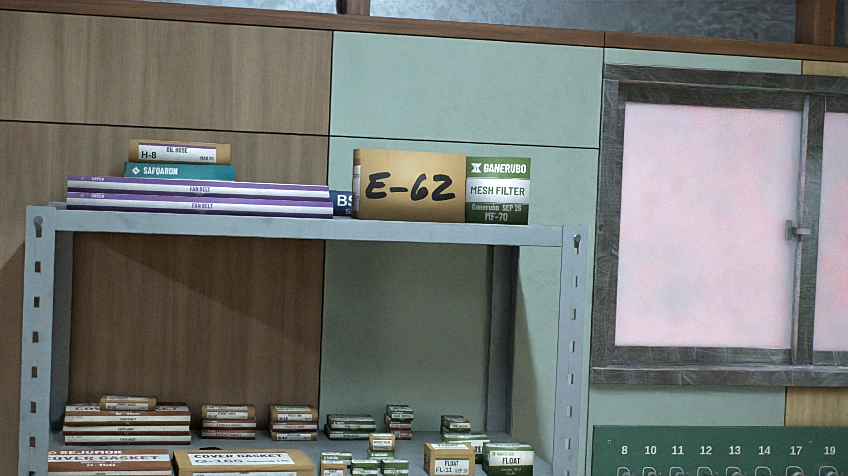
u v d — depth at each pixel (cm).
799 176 266.5
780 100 264.8
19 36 231.7
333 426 233.1
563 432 206.9
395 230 201.1
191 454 208.0
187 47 237.2
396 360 246.6
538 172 250.3
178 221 195.0
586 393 253.8
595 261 252.6
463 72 246.8
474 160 211.0
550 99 250.2
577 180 251.8
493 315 248.0
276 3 248.3
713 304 264.6
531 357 251.4
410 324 246.8
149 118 236.4
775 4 267.0
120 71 235.2
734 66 256.8
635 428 254.6
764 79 257.1
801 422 262.3
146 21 235.7
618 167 259.0
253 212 200.1
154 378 238.4
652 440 255.3
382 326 245.8
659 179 261.4
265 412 242.4
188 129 238.8
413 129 245.5
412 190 206.2
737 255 265.1
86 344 235.9
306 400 243.7
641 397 255.9
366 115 243.7
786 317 267.6
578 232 206.0
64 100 233.6
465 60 246.8
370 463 204.8
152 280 237.6
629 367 254.9
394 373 246.6
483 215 211.5
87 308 235.7
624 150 259.8
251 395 241.8
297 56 240.9
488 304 249.5
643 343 262.1
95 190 199.5
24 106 232.3
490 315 249.6
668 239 262.2
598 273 252.4
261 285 241.3
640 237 261.1
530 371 251.5
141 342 237.7
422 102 245.6
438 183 207.1
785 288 267.3
